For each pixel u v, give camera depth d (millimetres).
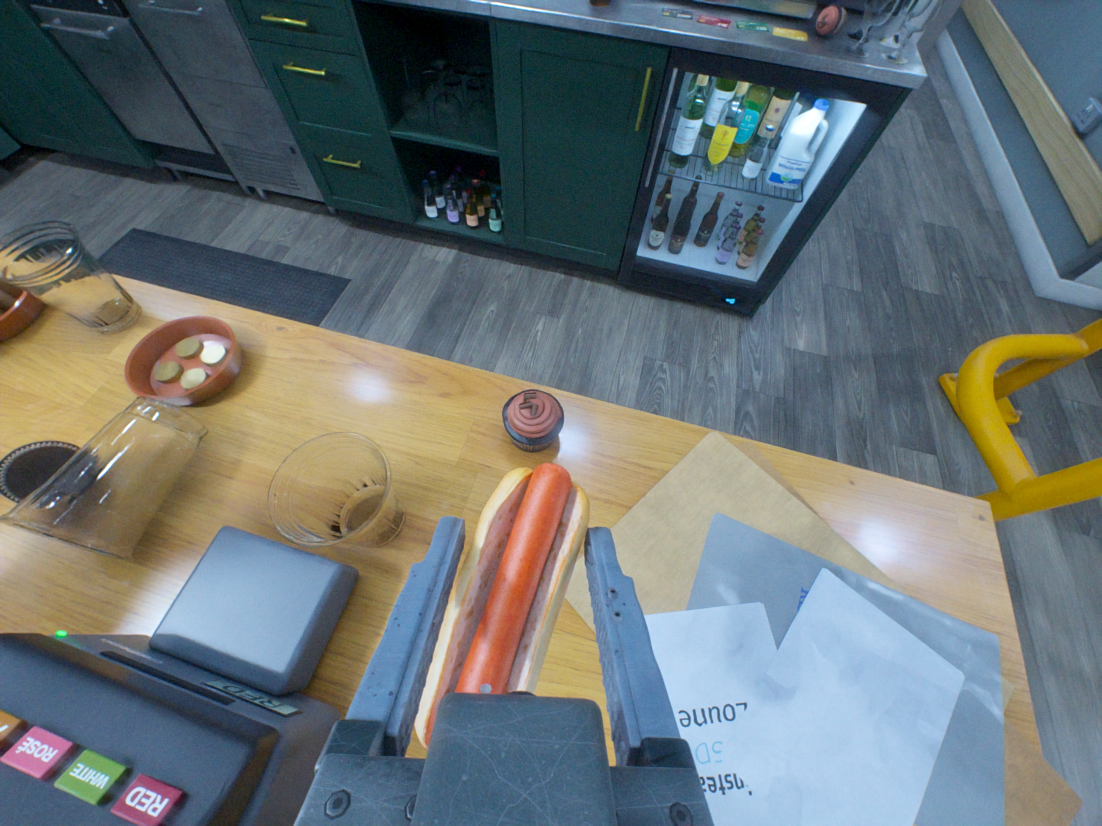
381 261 1895
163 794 197
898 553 405
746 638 362
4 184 2094
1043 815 311
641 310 1801
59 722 215
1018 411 1545
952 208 2222
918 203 2231
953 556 405
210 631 313
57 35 1550
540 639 171
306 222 2006
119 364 481
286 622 317
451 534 176
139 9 1392
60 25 1457
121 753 210
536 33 1133
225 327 476
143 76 1608
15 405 452
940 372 1693
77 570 375
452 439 449
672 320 1779
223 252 1886
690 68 1096
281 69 1420
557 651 357
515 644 167
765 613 372
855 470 445
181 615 317
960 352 1747
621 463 441
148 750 213
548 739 71
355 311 1751
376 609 369
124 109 1773
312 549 391
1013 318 1852
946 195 2276
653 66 1124
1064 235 1871
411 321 1734
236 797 214
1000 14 2613
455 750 68
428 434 451
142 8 1386
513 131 1382
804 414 1579
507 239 1785
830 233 2085
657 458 445
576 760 68
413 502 415
